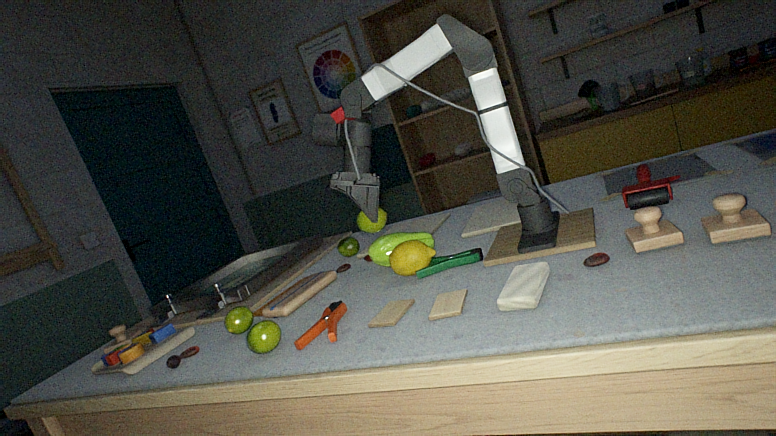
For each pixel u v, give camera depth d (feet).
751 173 2.923
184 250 10.790
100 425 3.392
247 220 12.476
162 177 10.708
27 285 7.559
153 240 10.123
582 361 1.793
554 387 2.008
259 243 12.682
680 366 1.667
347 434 2.534
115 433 3.355
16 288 7.419
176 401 2.778
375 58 9.418
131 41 10.447
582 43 9.037
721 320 1.627
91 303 8.369
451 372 2.020
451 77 10.077
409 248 3.107
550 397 2.030
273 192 12.685
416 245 3.122
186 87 11.603
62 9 9.186
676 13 7.890
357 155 3.058
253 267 5.135
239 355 2.858
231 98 12.244
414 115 9.805
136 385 2.958
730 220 2.162
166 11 11.586
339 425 2.535
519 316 2.150
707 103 7.067
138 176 10.154
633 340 1.749
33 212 7.811
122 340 3.875
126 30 10.397
